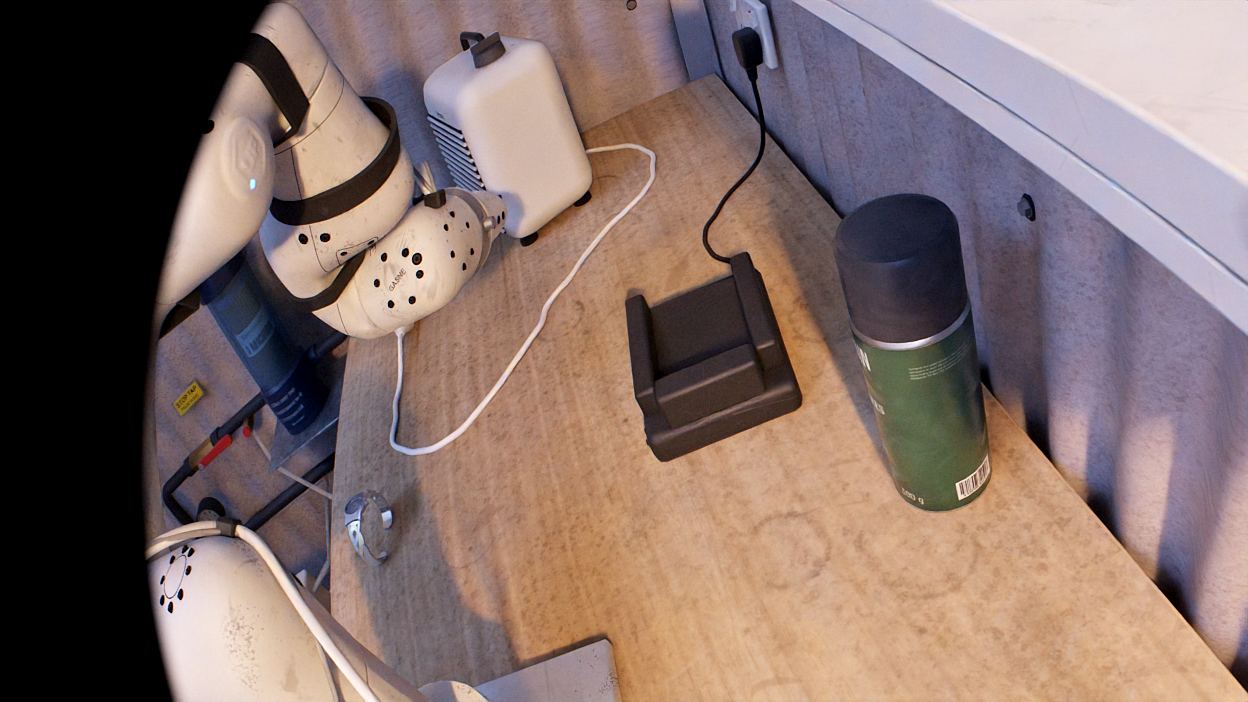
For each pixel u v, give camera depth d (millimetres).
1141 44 146
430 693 357
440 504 550
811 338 636
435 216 407
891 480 547
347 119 283
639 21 911
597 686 443
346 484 570
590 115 953
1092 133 111
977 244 503
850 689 456
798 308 660
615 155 878
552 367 640
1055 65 111
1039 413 598
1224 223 97
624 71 938
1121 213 116
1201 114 127
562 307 692
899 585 497
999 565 504
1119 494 498
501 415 608
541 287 718
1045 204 402
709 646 474
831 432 575
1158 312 368
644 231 757
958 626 479
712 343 597
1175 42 146
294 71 223
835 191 750
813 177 805
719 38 954
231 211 189
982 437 502
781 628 481
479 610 488
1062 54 143
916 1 136
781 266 698
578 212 801
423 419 614
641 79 971
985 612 484
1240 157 118
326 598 872
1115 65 139
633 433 585
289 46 212
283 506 871
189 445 718
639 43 935
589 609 490
